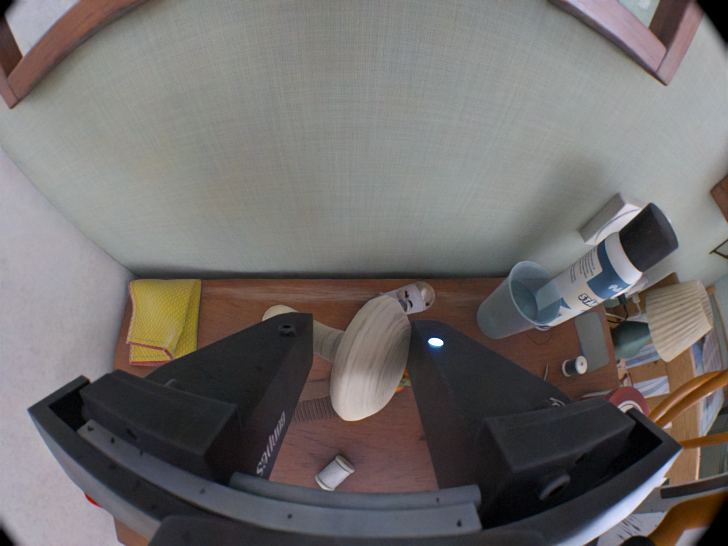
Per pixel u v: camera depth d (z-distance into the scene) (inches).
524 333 10.91
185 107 4.52
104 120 3.95
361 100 4.99
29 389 3.81
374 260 11.86
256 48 3.61
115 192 6.52
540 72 3.62
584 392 9.15
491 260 11.90
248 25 3.10
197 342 10.44
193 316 10.90
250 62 3.88
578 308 8.14
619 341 16.48
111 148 4.86
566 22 2.25
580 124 4.52
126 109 3.97
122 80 3.22
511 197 7.72
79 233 7.94
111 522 4.90
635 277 5.30
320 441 8.76
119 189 6.44
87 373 7.82
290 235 9.92
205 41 3.17
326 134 5.86
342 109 5.21
